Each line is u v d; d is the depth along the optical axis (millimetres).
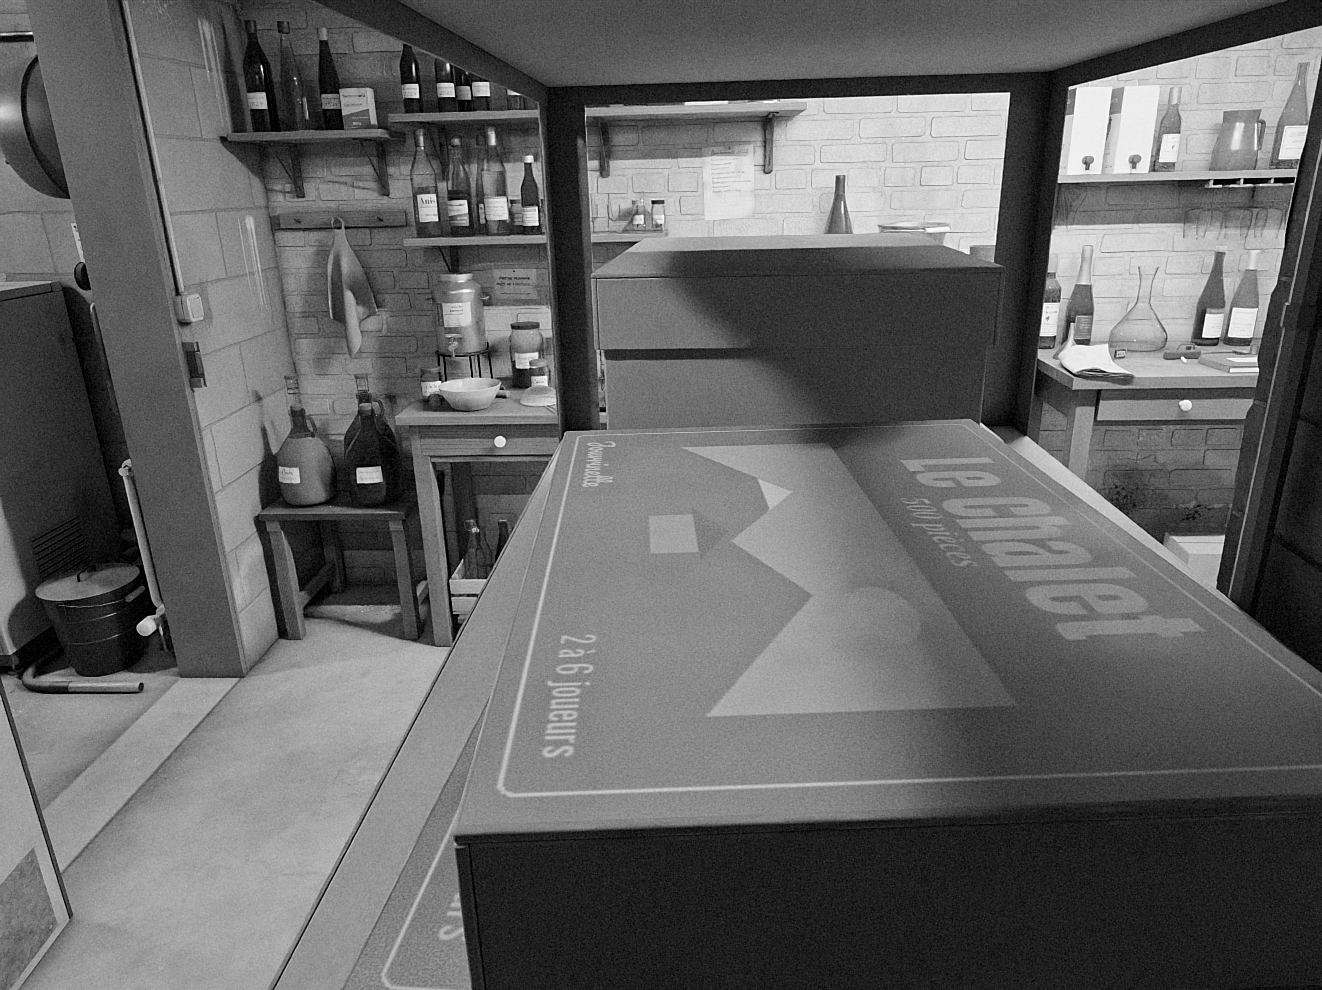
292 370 3199
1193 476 3195
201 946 1839
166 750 2484
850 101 2841
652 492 331
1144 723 187
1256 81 2774
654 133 2900
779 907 169
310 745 2490
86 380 3201
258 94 2726
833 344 502
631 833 162
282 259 3089
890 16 490
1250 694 196
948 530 289
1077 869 167
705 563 269
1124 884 169
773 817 163
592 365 905
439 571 2905
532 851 163
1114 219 2923
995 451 369
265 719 2617
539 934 169
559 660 217
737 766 177
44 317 2979
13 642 2835
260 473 2963
